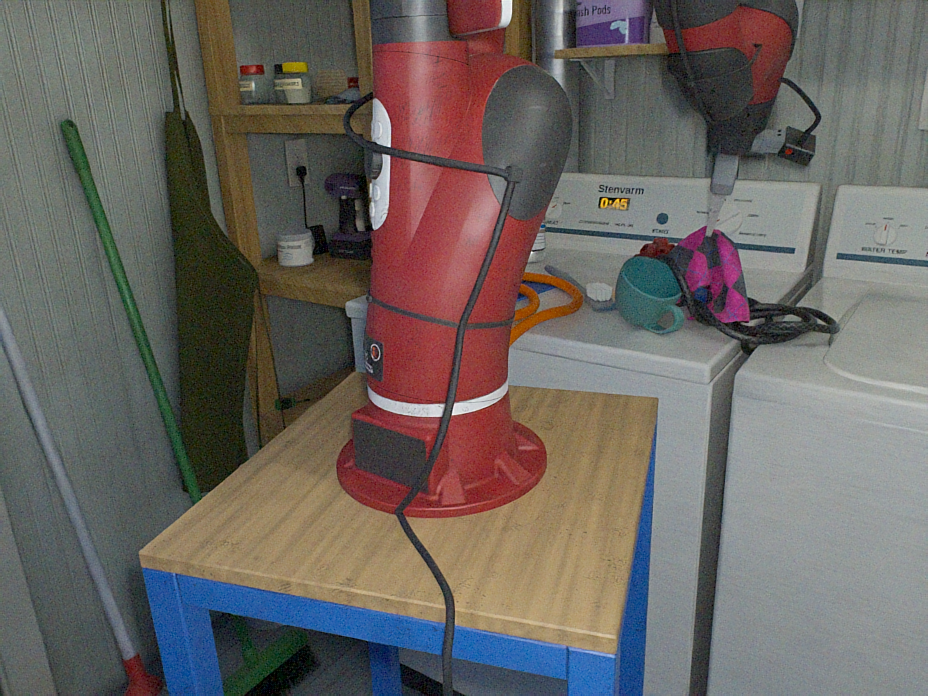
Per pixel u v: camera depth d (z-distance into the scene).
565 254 1.709
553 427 0.826
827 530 1.011
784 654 1.103
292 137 1.930
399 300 0.649
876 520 0.970
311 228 1.891
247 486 0.730
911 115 1.457
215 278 1.723
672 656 1.232
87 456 1.610
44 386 1.511
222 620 1.972
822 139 1.557
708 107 0.852
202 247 1.683
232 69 1.699
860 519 0.982
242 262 1.729
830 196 1.579
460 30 0.591
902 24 1.423
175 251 1.676
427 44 0.595
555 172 0.639
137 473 1.717
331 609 0.590
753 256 1.526
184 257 1.674
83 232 1.525
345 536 0.643
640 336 1.162
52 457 1.346
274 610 0.609
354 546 0.628
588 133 1.845
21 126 1.398
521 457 0.743
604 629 0.523
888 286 1.346
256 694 1.637
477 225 0.617
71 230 1.505
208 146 1.732
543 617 0.537
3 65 1.357
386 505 0.672
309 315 2.081
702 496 1.121
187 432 1.757
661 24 0.805
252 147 1.833
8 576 1.495
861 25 1.460
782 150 1.011
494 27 0.538
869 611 1.011
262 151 1.859
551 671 0.544
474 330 0.647
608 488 0.700
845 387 0.950
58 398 1.538
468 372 0.662
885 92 1.470
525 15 1.811
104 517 1.666
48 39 1.412
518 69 0.650
